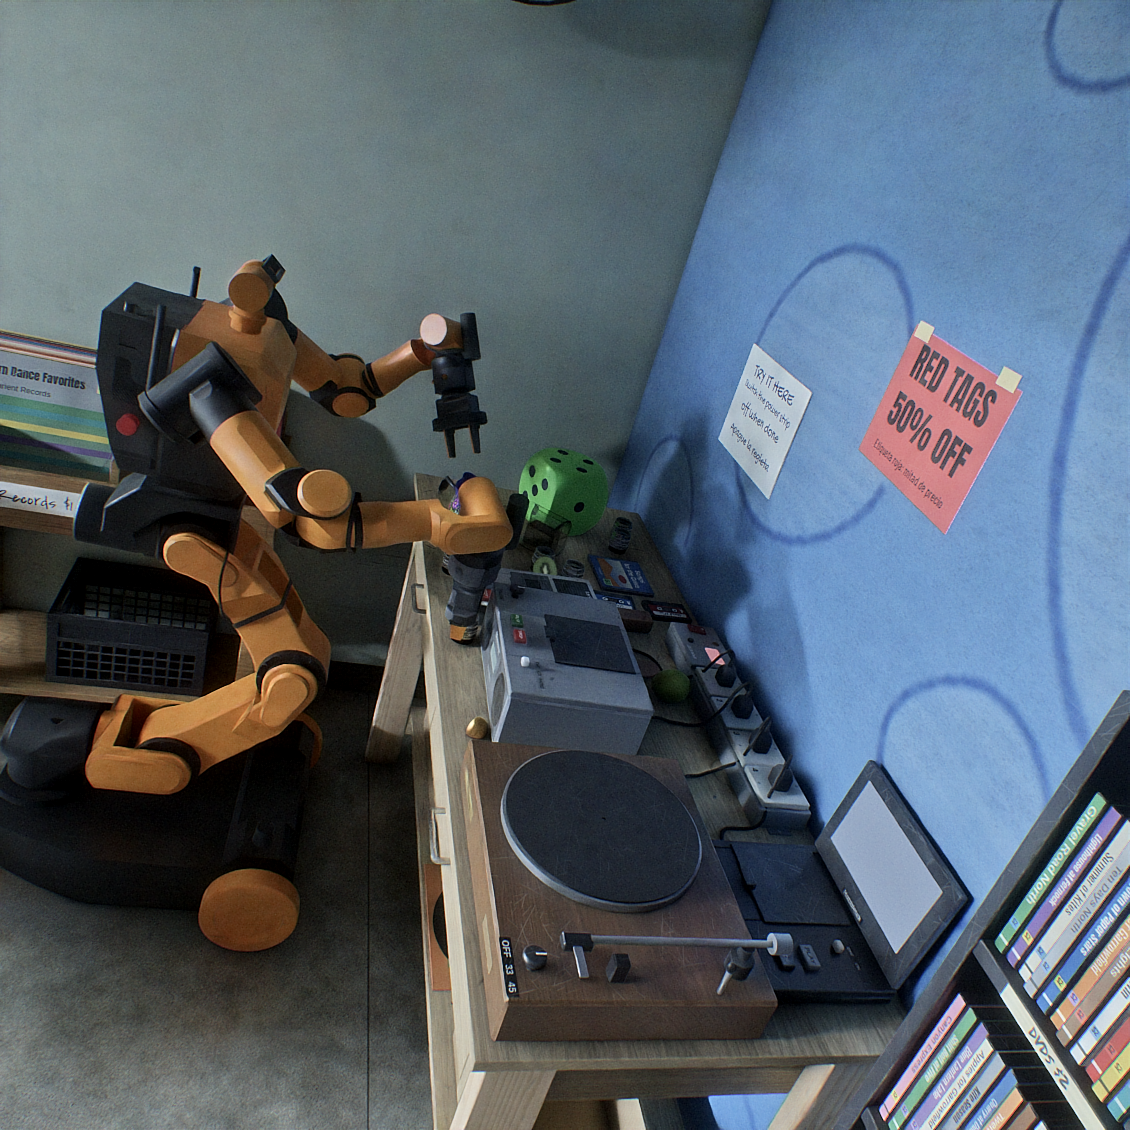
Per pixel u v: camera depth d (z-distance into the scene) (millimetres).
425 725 2439
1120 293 1070
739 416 1954
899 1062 952
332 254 2205
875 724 1375
